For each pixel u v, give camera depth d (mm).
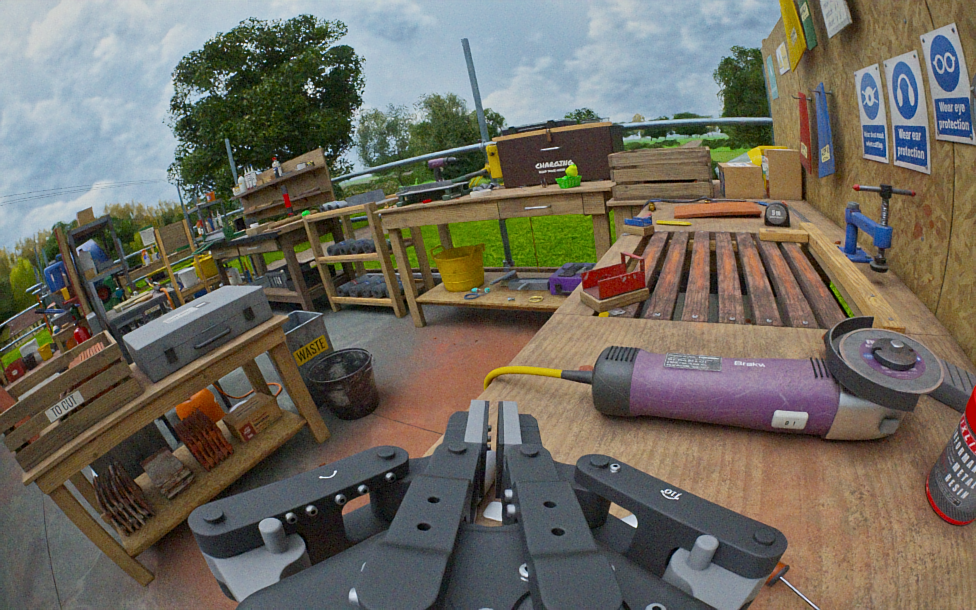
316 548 74
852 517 169
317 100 27845
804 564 157
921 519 130
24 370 3617
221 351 1173
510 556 63
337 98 27649
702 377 291
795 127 1102
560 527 64
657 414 317
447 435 121
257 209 3716
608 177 1821
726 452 274
